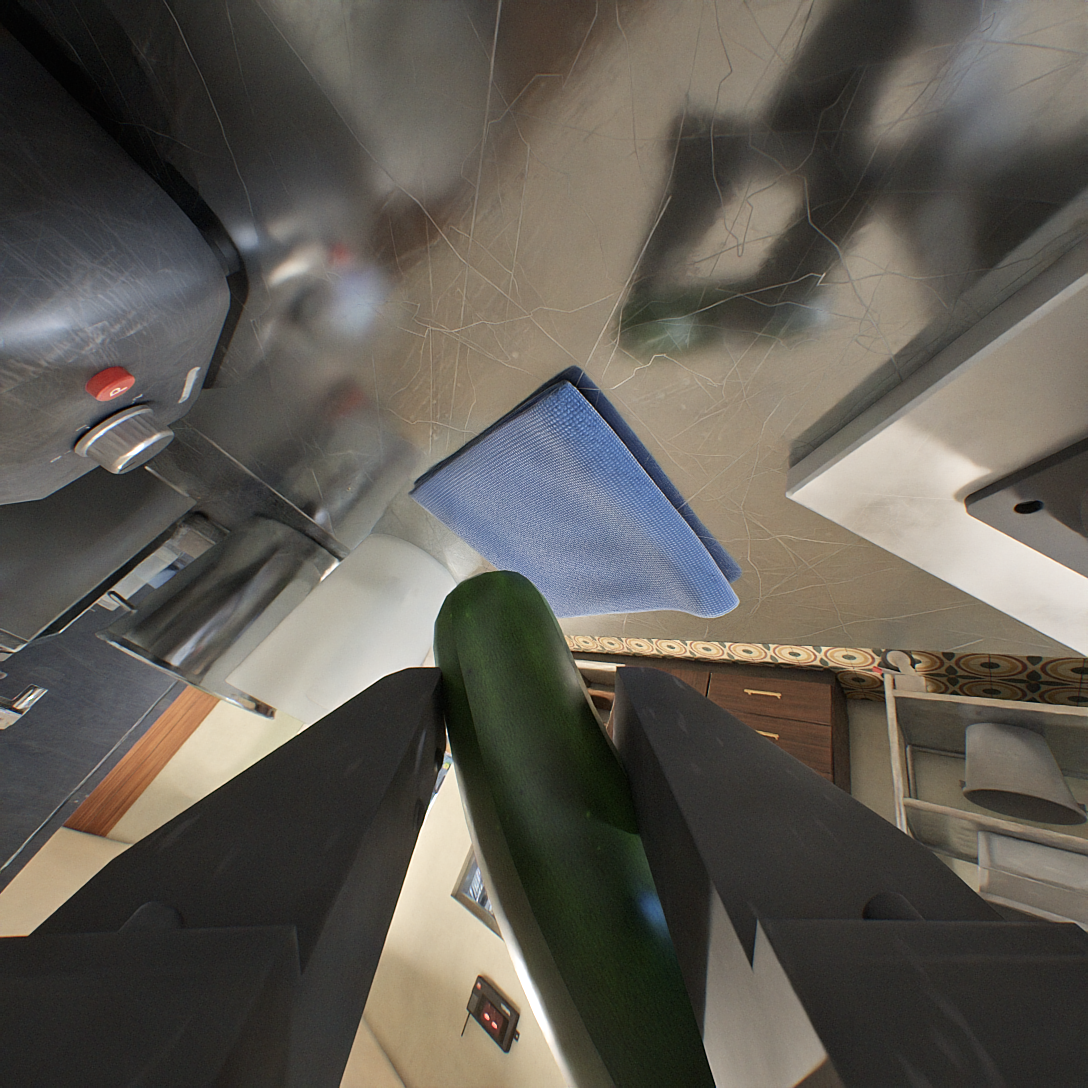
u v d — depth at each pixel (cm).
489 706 9.9
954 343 10.7
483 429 20.5
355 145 12.9
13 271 13.1
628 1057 6.9
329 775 7.1
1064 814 123.0
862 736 181.1
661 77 9.3
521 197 12.2
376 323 18.0
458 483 23.7
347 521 36.4
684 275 12.1
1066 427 10.1
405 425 22.7
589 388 16.3
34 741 110.2
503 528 25.5
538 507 22.4
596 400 16.6
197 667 34.6
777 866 5.5
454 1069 189.6
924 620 18.8
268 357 22.8
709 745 8.0
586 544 23.3
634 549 21.8
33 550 40.3
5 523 39.2
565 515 22.0
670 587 22.5
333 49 11.3
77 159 14.4
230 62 12.5
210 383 27.4
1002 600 14.6
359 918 5.7
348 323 18.6
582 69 9.7
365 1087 184.7
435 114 11.5
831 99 8.7
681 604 23.1
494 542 27.0
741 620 24.5
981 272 9.7
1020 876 107.4
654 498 18.3
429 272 15.2
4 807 105.5
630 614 29.3
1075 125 7.8
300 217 15.5
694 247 11.5
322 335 19.9
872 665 167.4
